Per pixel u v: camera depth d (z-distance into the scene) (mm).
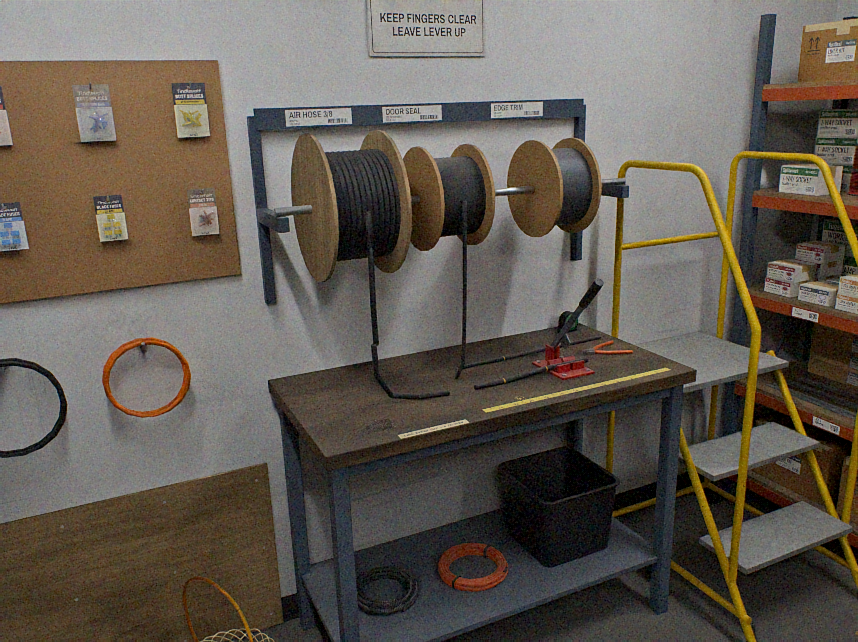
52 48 1815
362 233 1891
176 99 1922
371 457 1800
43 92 1809
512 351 2450
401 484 2585
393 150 1885
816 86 2557
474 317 2547
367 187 1865
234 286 2156
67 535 2106
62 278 1929
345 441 1824
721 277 2866
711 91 2762
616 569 2379
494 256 2522
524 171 2259
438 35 2232
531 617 2491
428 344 2493
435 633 2117
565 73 2468
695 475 2411
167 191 1989
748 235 2896
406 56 2213
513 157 2304
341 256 1940
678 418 2287
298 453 2292
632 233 2763
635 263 2806
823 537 2442
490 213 2033
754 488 3061
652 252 2830
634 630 2413
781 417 3068
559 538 2367
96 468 2111
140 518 2188
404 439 1829
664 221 2818
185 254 2050
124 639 2259
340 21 2103
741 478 2222
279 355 2269
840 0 2925
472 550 2475
